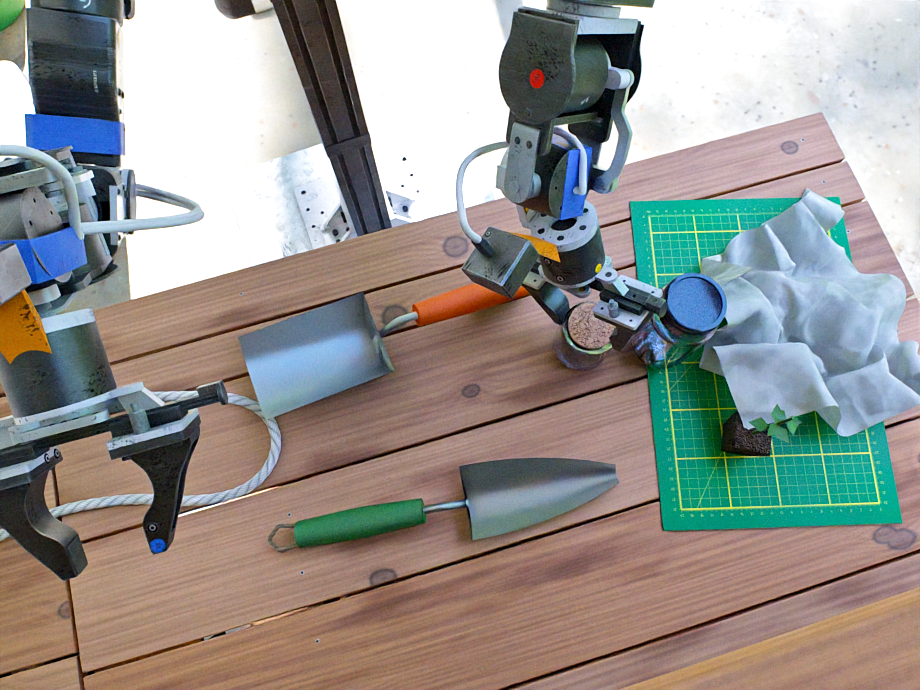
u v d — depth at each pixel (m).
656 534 0.686
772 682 0.214
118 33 0.558
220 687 0.650
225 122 1.841
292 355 0.719
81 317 0.392
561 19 0.449
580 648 0.657
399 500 0.698
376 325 0.751
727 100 1.844
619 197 0.792
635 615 0.665
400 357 0.741
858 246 0.772
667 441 0.710
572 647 0.657
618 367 0.735
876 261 0.766
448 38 1.909
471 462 0.708
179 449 0.405
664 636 0.672
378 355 0.736
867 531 0.684
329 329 0.731
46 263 0.380
